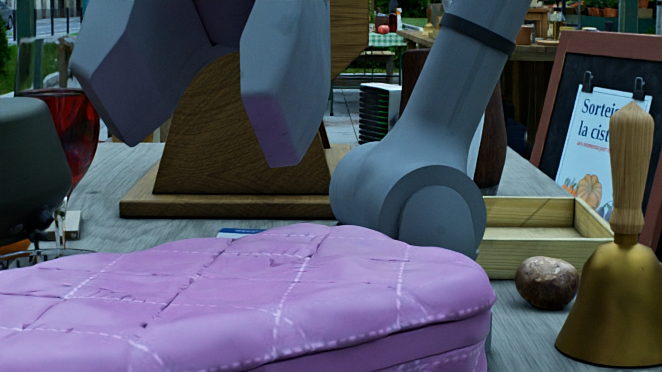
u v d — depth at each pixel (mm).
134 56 470
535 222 1066
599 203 2479
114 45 455
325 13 520
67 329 323
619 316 666
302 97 464
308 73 466
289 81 445
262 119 449
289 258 418
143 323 332
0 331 319
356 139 7776
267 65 437
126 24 456
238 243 445
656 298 670
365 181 630
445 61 629
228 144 1143
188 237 1032
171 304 355
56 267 399
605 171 2481
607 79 2543
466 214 601
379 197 600
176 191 1150
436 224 590
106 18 461
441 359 390
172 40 501
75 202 1205
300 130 472
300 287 376
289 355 343
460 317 388
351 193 646
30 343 305
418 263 409
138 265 410
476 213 608
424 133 626
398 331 373
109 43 456
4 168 645
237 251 429
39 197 663
